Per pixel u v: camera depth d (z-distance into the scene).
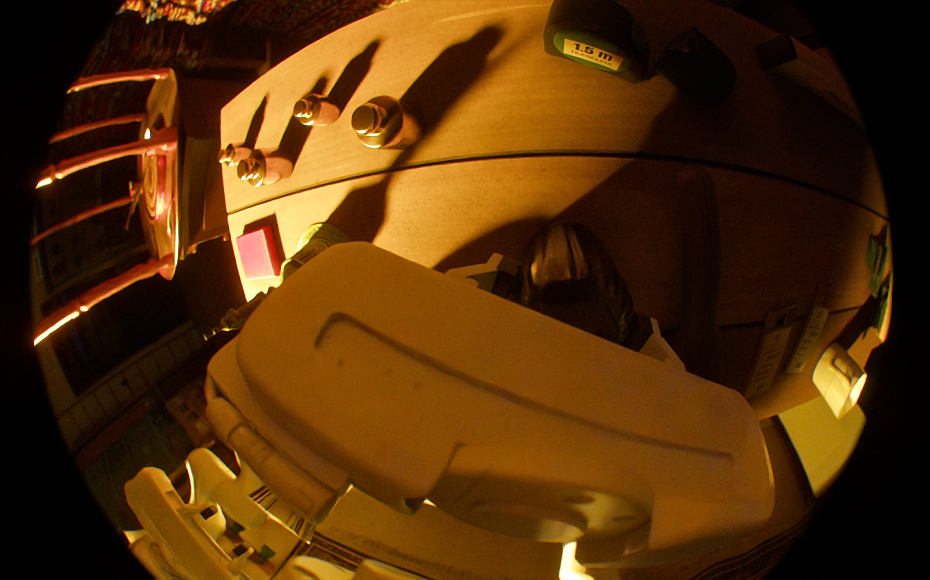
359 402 0.057
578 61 0.145
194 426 1.145
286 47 1.034
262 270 0.295
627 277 0.199
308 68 0.210
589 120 0.170
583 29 0.104
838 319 0.104
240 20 0.445
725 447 0.052
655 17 0.117
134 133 1.151
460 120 0.196
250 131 0.254
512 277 0.132
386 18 0.176
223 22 0.404
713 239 0.123
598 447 0.059
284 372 0.057
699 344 0.150
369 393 0.060
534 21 0.151
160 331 2.171
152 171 0.425
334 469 0.052
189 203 0.486
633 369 0.081
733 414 0.064
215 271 1.838
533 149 0.190
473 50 0.173
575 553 0.053
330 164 0.238
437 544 0.870
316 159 0.240
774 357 0.157
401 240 0.242
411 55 0.186
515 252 0.219
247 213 0.294
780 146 0.109
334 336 0.074
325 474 0.051
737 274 0.163
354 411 0.055
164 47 0.399
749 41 0.082
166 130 0.340
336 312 0.078
